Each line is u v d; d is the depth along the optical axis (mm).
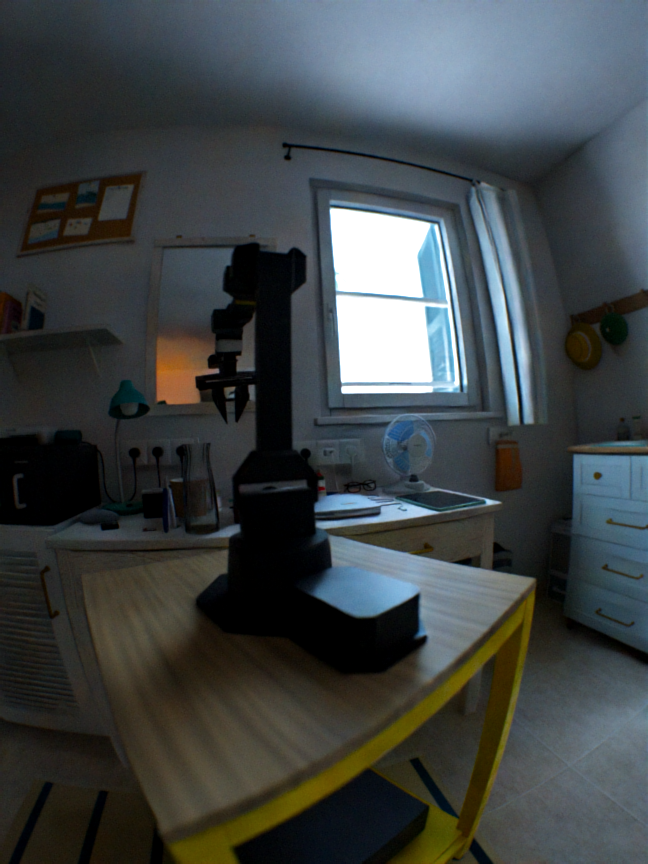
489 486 1513
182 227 1249
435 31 773
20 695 641
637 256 1156
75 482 911
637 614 885
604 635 1094
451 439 1473
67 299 1138
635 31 452
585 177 1308
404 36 817
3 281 1063
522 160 1485
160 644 295
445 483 1460
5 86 662
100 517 799
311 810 414
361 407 1425
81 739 702
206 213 1272
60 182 1101
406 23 752
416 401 1478
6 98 724
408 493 1147
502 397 1547
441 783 610
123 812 473
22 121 890
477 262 1556
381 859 317
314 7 695
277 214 1339
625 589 956
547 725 726
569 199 1462
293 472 420
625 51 572
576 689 842
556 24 589
